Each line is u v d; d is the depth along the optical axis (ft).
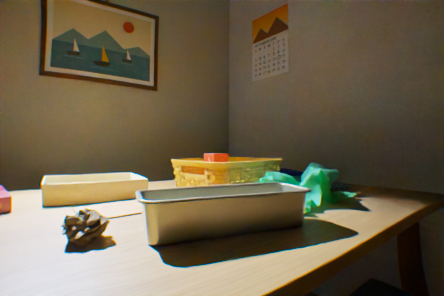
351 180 3.927
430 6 3.151
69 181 2.455
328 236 1.318
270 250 1.145
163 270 0.948
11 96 3.728
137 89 4.951
